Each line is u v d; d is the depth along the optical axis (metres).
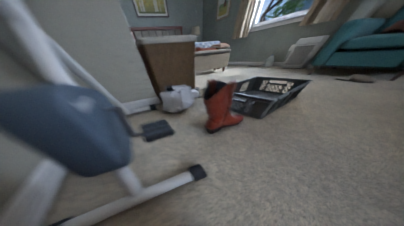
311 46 1.551
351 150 0.407
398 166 0.344
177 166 0.414
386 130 0.476
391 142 0.422
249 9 2.052
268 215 0.271
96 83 0.426
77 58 0.570
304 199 0.293
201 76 1.954
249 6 2.029
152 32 2.922
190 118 0.714
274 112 0.686
